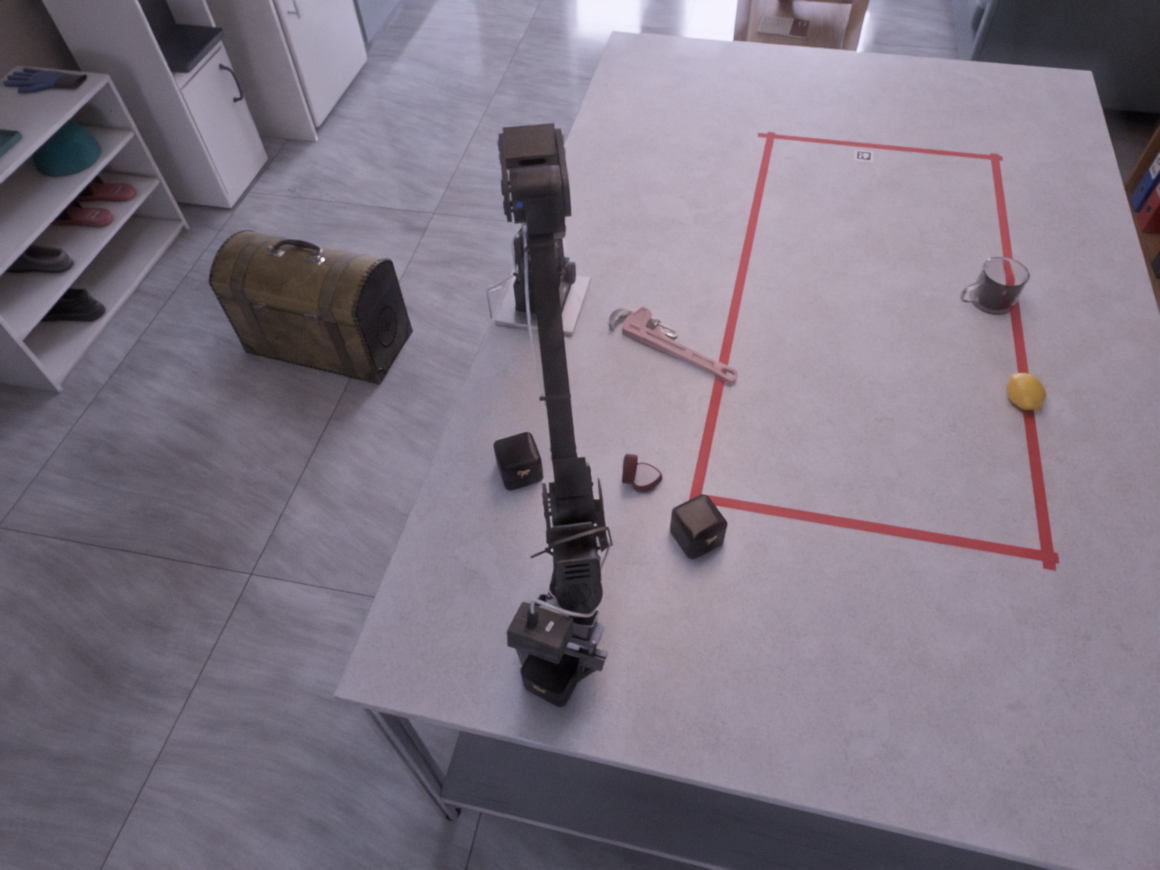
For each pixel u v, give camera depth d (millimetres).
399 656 1137
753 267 1614
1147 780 1015
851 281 1582
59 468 2330
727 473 1313
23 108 2404
